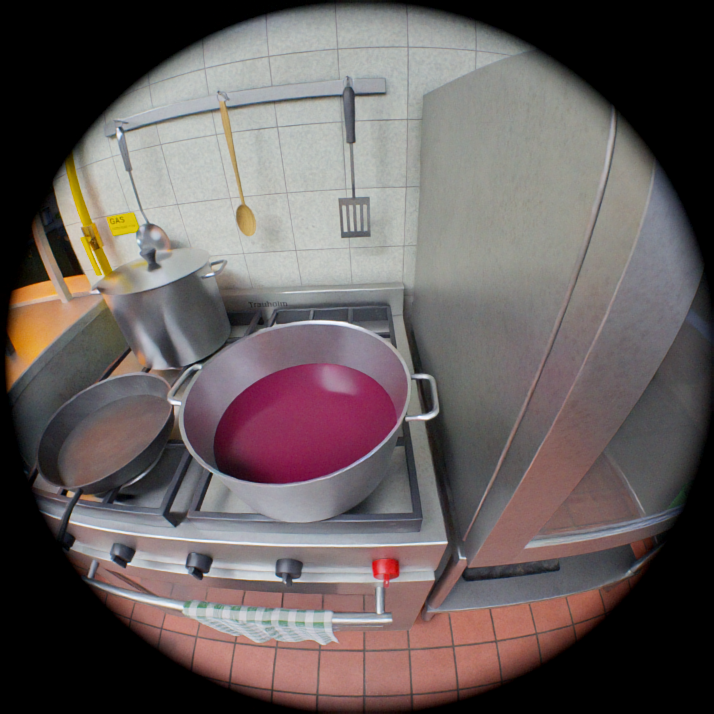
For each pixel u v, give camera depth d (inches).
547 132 7.85
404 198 30.05
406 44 21.95
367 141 26.90
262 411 20.05
